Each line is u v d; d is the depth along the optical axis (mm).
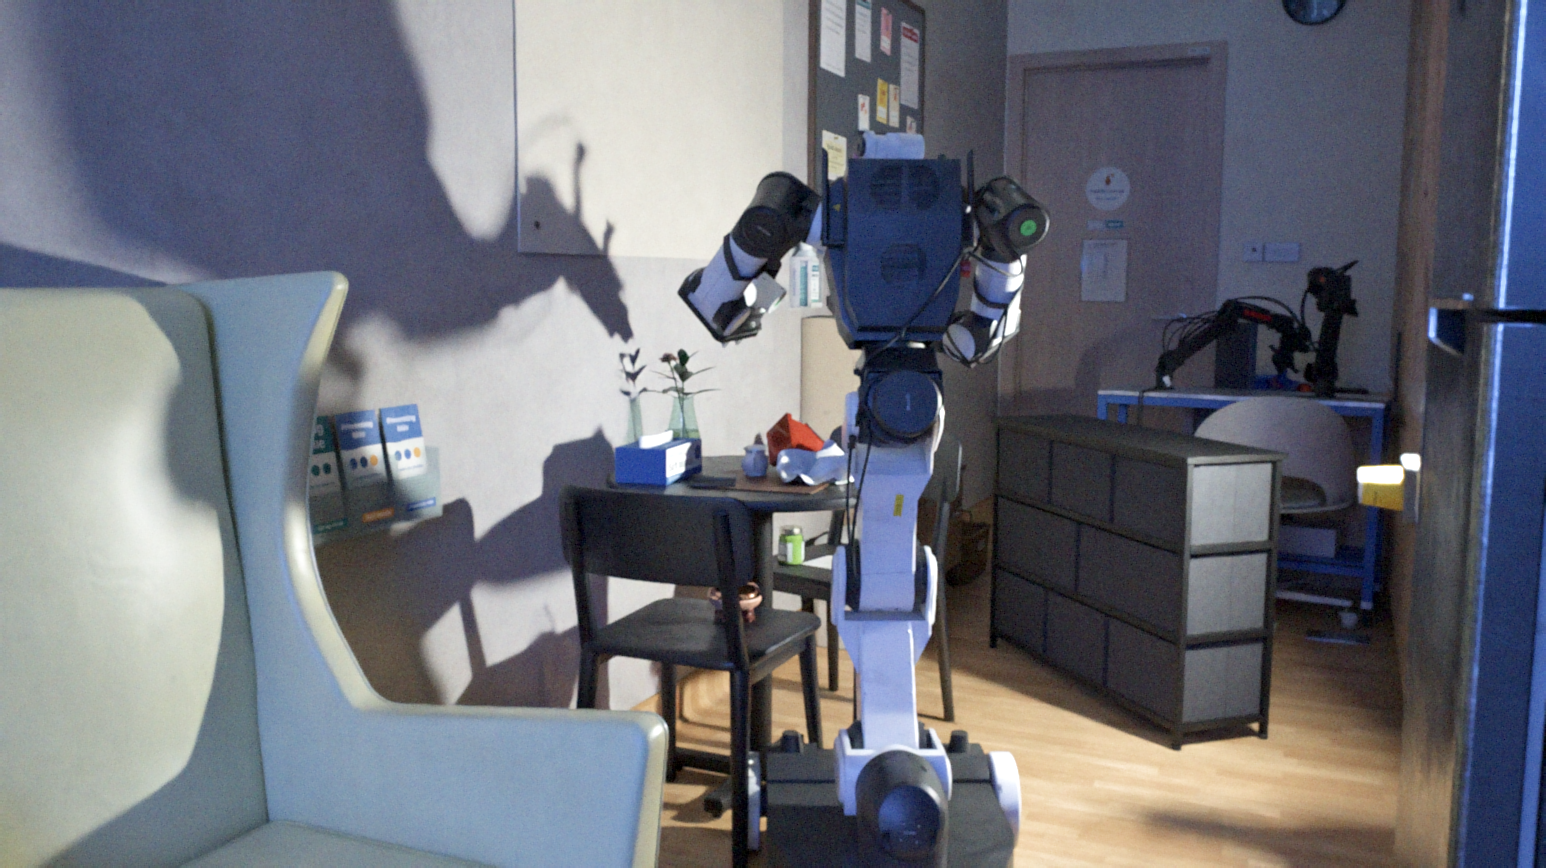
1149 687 3359
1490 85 1060
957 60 5515
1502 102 1000
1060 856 2654
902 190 2210
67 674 1520
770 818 2427
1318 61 5720
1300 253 5832
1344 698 3676
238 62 1980
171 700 1653
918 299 2230
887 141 2405
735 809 2485
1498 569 1029
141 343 1667
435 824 1678
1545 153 986
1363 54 5644
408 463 2357
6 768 1449
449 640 2533
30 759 1473
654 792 1610
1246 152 5881
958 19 5496
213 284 1818
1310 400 4213
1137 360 6251
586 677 2623
